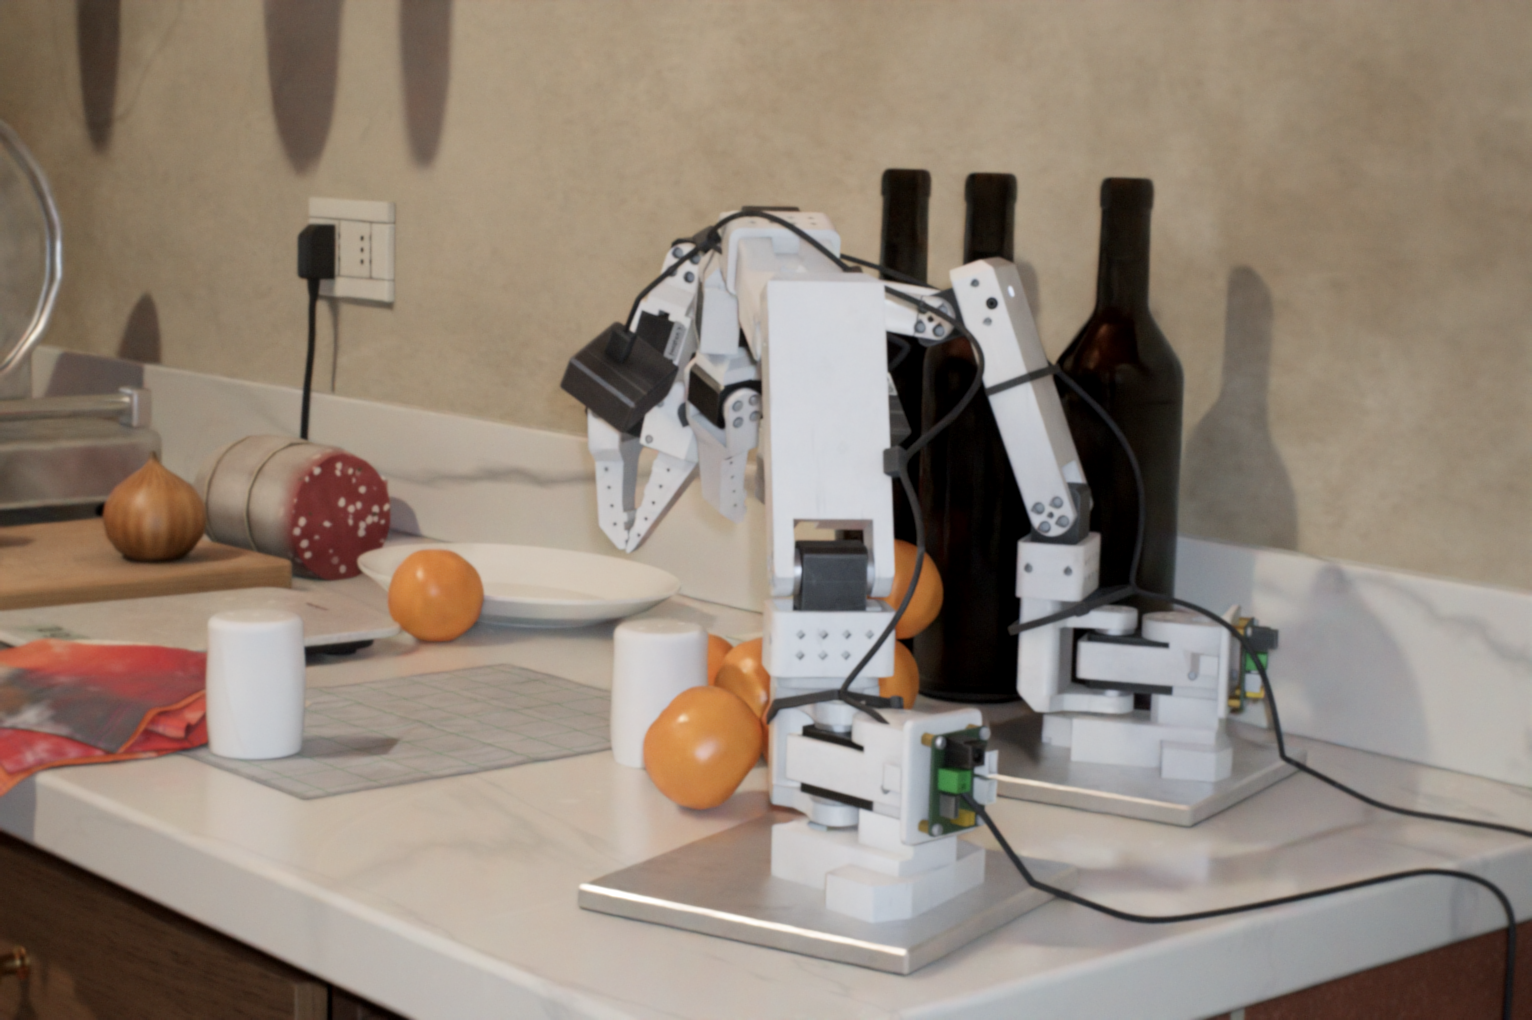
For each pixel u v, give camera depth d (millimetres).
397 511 2156
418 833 1246
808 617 1154
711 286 1340
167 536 1828
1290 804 1347
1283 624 1502
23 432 2161
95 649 1496
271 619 1376
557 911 1129
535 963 1058
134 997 1391
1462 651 1416
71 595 1749
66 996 1448
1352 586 1466
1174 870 1219
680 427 1427
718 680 1419
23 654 1479
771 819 1246
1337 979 1228
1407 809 1326
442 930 1098
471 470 2076
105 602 1711
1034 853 1241
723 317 1345
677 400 1426
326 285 2238
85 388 2534
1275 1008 1199
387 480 2113
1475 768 1415
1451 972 1290
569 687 1575
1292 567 1495
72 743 1364
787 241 1298
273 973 1286
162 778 1336
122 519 1825
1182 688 1369
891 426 1308
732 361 1355
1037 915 1142
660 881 1139
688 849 1191
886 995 1031
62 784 1324
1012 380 1361
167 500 1828
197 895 1228
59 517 2185
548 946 1080
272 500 1908
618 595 1838
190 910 1234
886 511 1168
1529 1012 1340
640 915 1115
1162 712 1373
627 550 1457
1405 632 1442
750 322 1230
